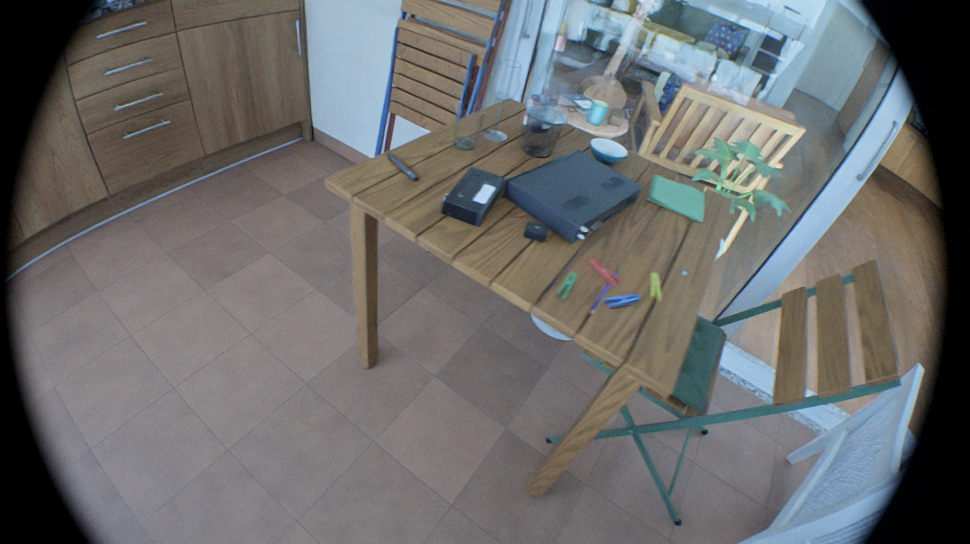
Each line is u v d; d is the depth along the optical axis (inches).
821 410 62.44
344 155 90.78
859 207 129.95
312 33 76.73
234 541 37.81
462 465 48.04
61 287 53.84
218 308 57.29
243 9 64.26
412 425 50.49
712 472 52.17
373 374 54.52
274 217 73.04
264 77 74.92
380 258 70.28
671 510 45.66
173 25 56.25
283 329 56.92
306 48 79.86
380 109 77.30
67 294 53.29
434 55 59.78
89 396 44.22
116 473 39.20
